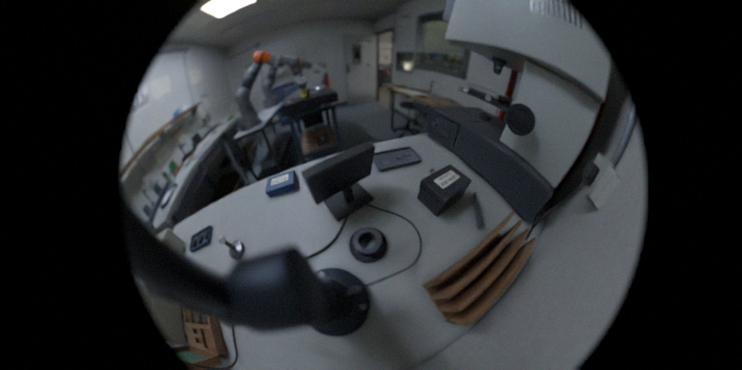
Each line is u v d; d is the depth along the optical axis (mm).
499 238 312
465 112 598
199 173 620
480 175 510
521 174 334
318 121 2199
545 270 156
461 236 345
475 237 341
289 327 66
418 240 342
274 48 1812
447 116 535
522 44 144
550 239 233
